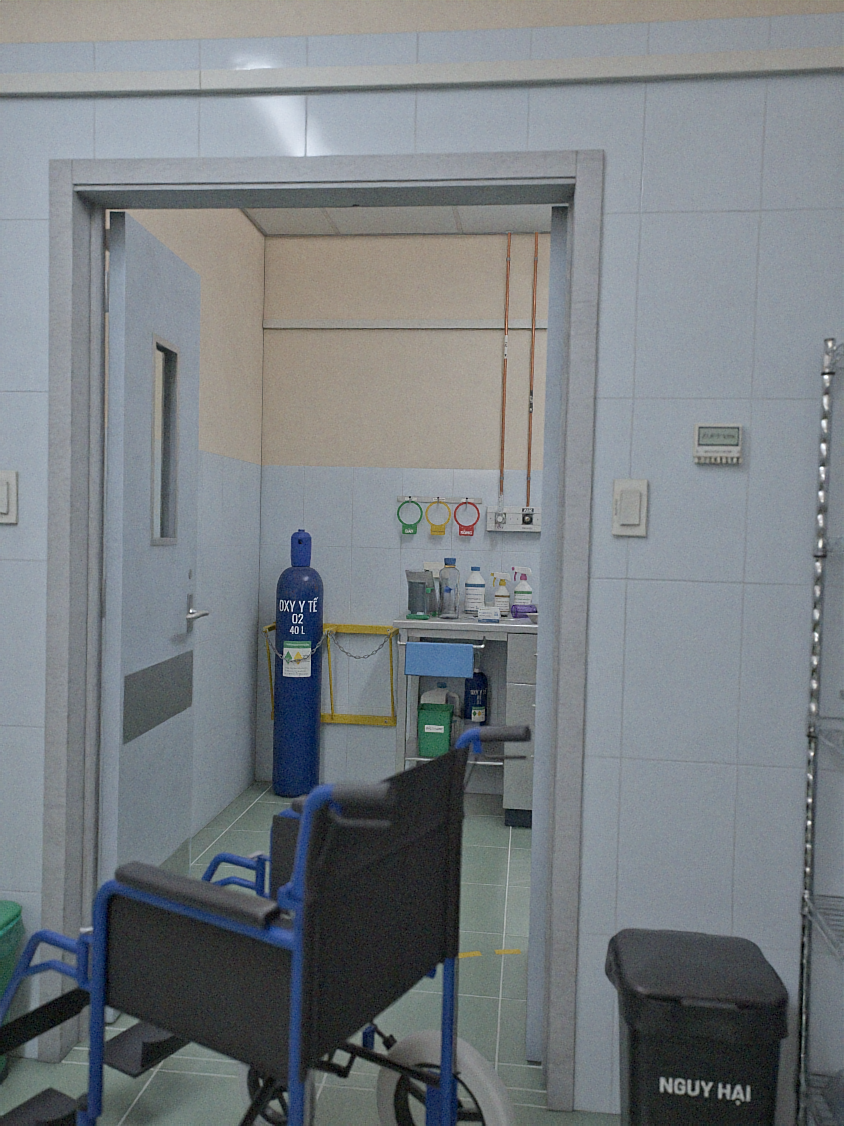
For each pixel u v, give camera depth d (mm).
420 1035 1815
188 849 2896
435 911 1667
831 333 1950
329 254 4490
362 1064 2217
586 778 2041
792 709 1985
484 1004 2507
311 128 2064
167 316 2585
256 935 1359
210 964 1442
